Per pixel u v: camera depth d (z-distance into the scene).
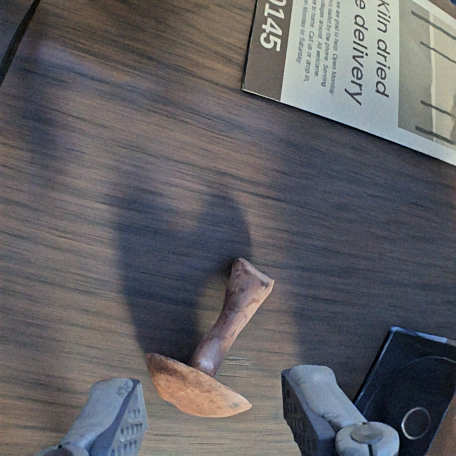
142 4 0.149
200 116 0.155
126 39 0.145
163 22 0.152
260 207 0.162
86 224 0.132
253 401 0.150
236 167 0.159
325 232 0.174
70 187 0.131
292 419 0.089
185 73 0.154
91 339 0.127
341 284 0.175
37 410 0.114
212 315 0.147
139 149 0.143
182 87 0.153
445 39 0.231
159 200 0.144
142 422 0.093
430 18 0.227
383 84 0.198
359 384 0.174
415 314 0.194
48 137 0.129
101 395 0.085
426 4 0.227
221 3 0.164
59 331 0.122
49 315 0.122
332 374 0.096
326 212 0.175
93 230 0.132
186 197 0.149
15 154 0.123
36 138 0.127
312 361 0.164
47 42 0.131
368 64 0.195
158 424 0.132
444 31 0.232
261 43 0.169
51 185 0.128
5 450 0.107
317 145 0.177
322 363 0.166
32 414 0.113
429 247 0.203
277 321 0.159
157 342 0.137
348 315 0.175
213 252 0.151
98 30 0.140
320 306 0.169
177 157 0.149
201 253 0.149
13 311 0.116
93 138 0.136
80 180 0.132
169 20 0.153
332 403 0.079
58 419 0.117
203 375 0.109
